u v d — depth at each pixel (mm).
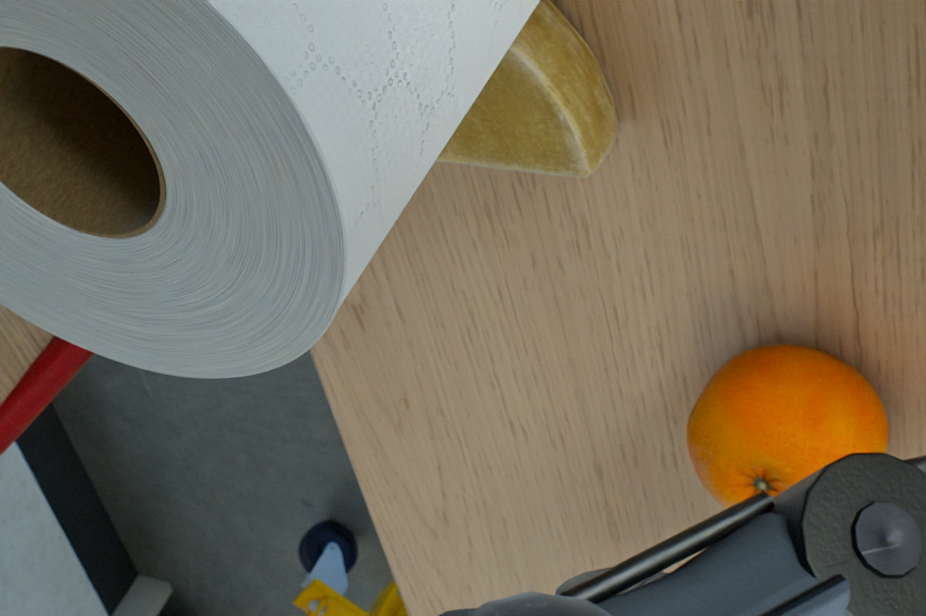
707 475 627
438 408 745
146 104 311
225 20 290
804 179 580
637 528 742
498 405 727
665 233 623
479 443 749
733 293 628
